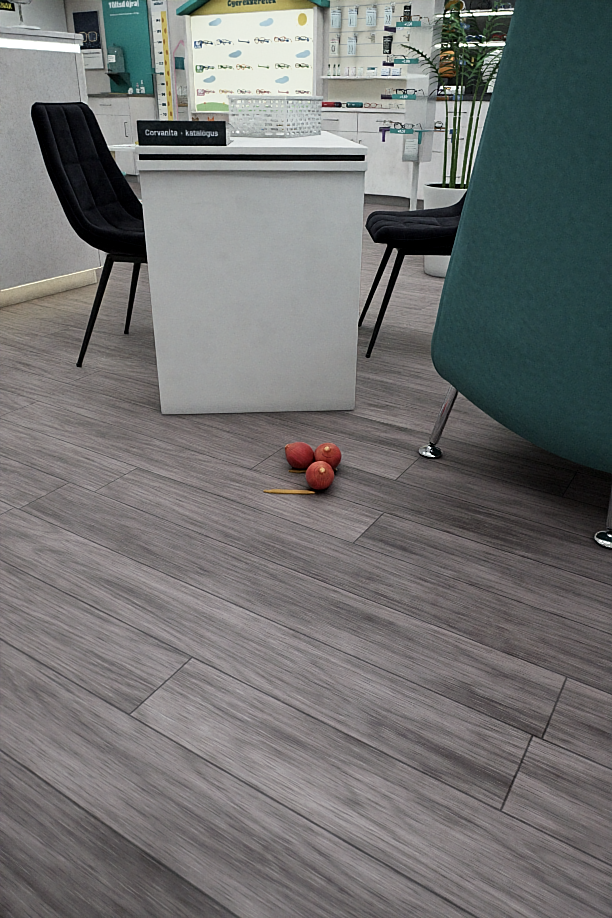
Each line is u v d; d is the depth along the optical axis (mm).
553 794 966
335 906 829
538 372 1436
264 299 1976
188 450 1901
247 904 830
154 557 1457
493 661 1197
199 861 876
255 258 1921
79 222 2206
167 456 1868
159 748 1029
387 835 910
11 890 840
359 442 1956
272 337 2030
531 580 1401
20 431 1997
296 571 1420
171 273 1921
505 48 1240
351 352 2071
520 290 1397
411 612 1310
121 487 1717
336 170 1822
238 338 2022
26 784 972
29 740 1039
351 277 1968
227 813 936
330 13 6317
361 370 2475
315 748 1032
